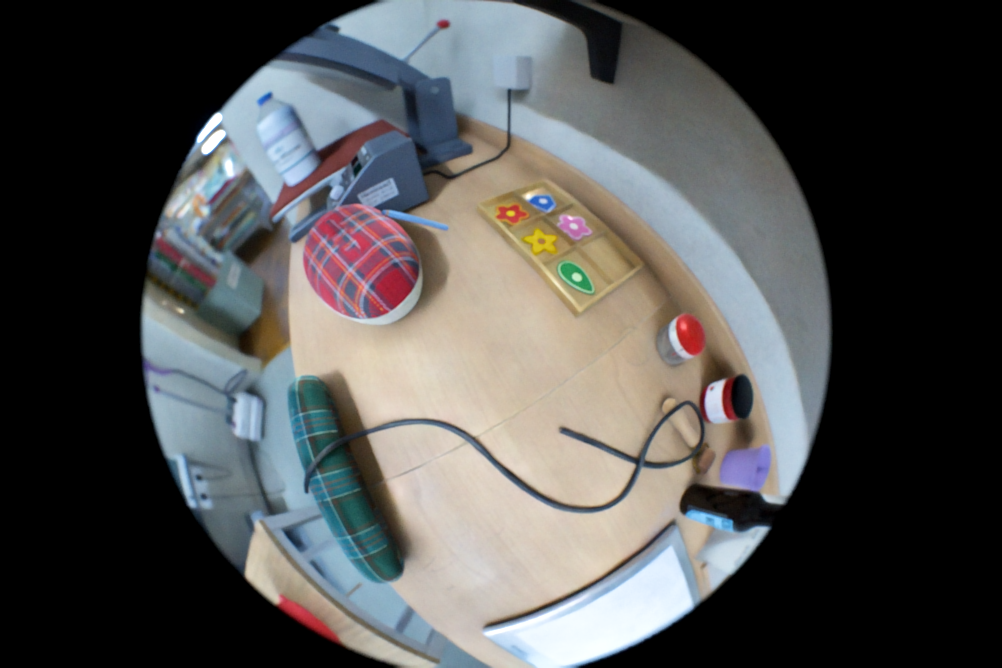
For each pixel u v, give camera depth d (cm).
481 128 50.2
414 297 27.4
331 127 46.8
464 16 16.3
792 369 10.1
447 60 36.4
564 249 34.4
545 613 12.5
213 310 95.5
